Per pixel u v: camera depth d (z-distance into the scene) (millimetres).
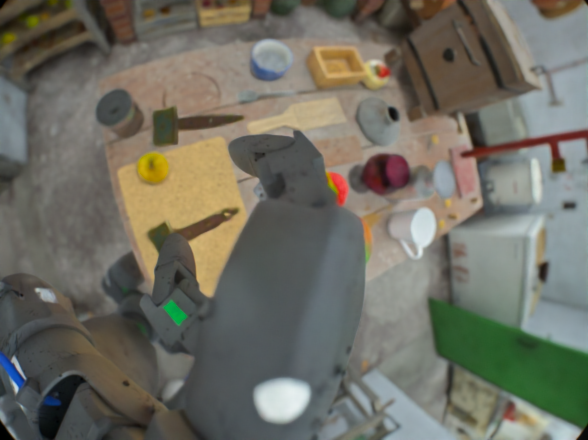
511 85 280
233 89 410
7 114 556
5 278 71
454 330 1541
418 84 480
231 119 412
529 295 1088
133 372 251
